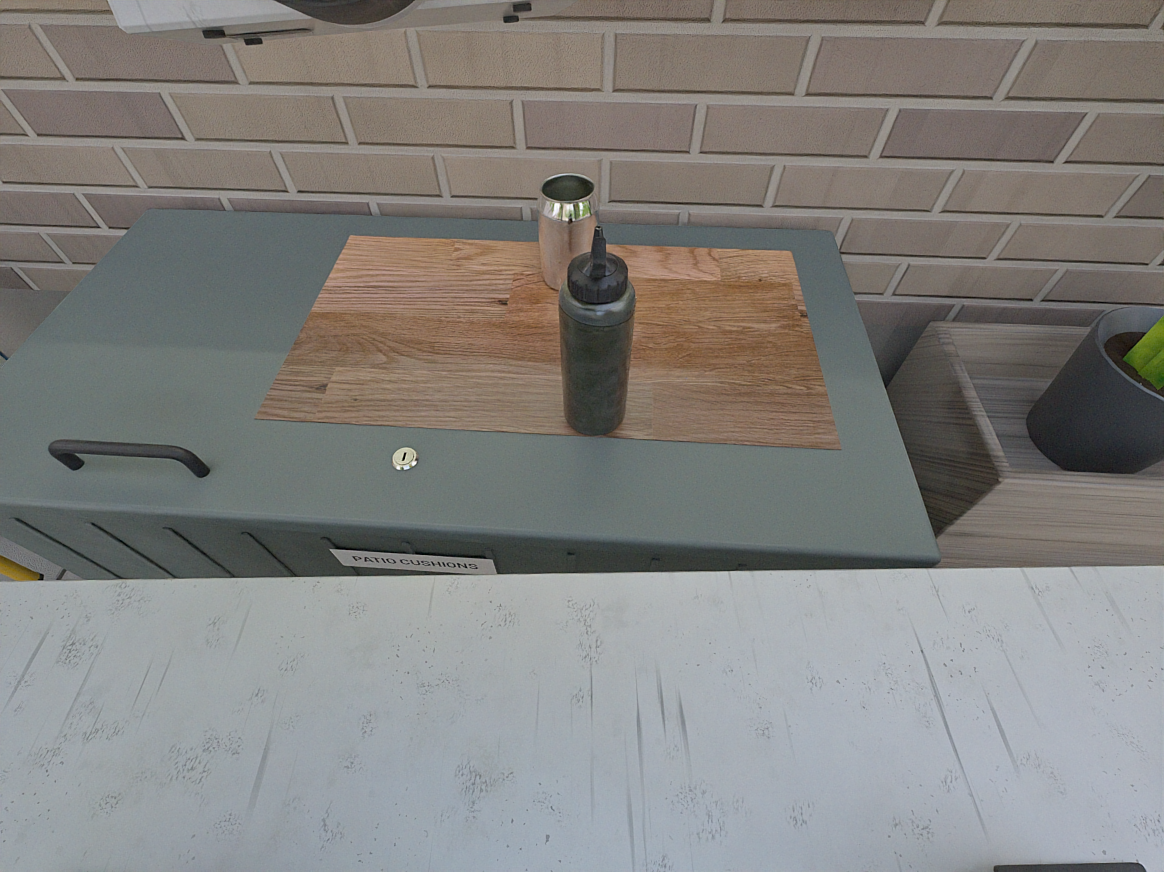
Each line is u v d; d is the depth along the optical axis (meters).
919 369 0.790
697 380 0.562
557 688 0.366
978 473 0.654
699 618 0.392
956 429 0.699
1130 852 0.312
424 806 0.329
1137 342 0.666
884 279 0.795
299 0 0.107
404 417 0.538
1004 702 0.358
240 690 0.368
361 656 0.380
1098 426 0.657
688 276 0.660
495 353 0.588
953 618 0.390
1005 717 0.353
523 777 0.337
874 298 0.823
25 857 0.316
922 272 0.781
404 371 0.574
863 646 0.380
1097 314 0.817
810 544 0.457
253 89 0.649
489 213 0.756
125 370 0.581
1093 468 0.698
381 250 0.696
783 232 0.712
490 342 0.598
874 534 0.462
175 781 0.338
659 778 0.336
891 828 0.320
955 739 0.346
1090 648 0.377
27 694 0.368
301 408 0.547
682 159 0.678
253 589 0.408
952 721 0.352
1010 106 0.605
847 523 0.468
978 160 0.653
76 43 0.623
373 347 0.595
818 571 0.412
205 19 0.154
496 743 0.348
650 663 0.375
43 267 0.892
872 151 0.654
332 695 0.365
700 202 0.721
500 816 0.325
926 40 0.563
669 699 0.362
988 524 0.694
